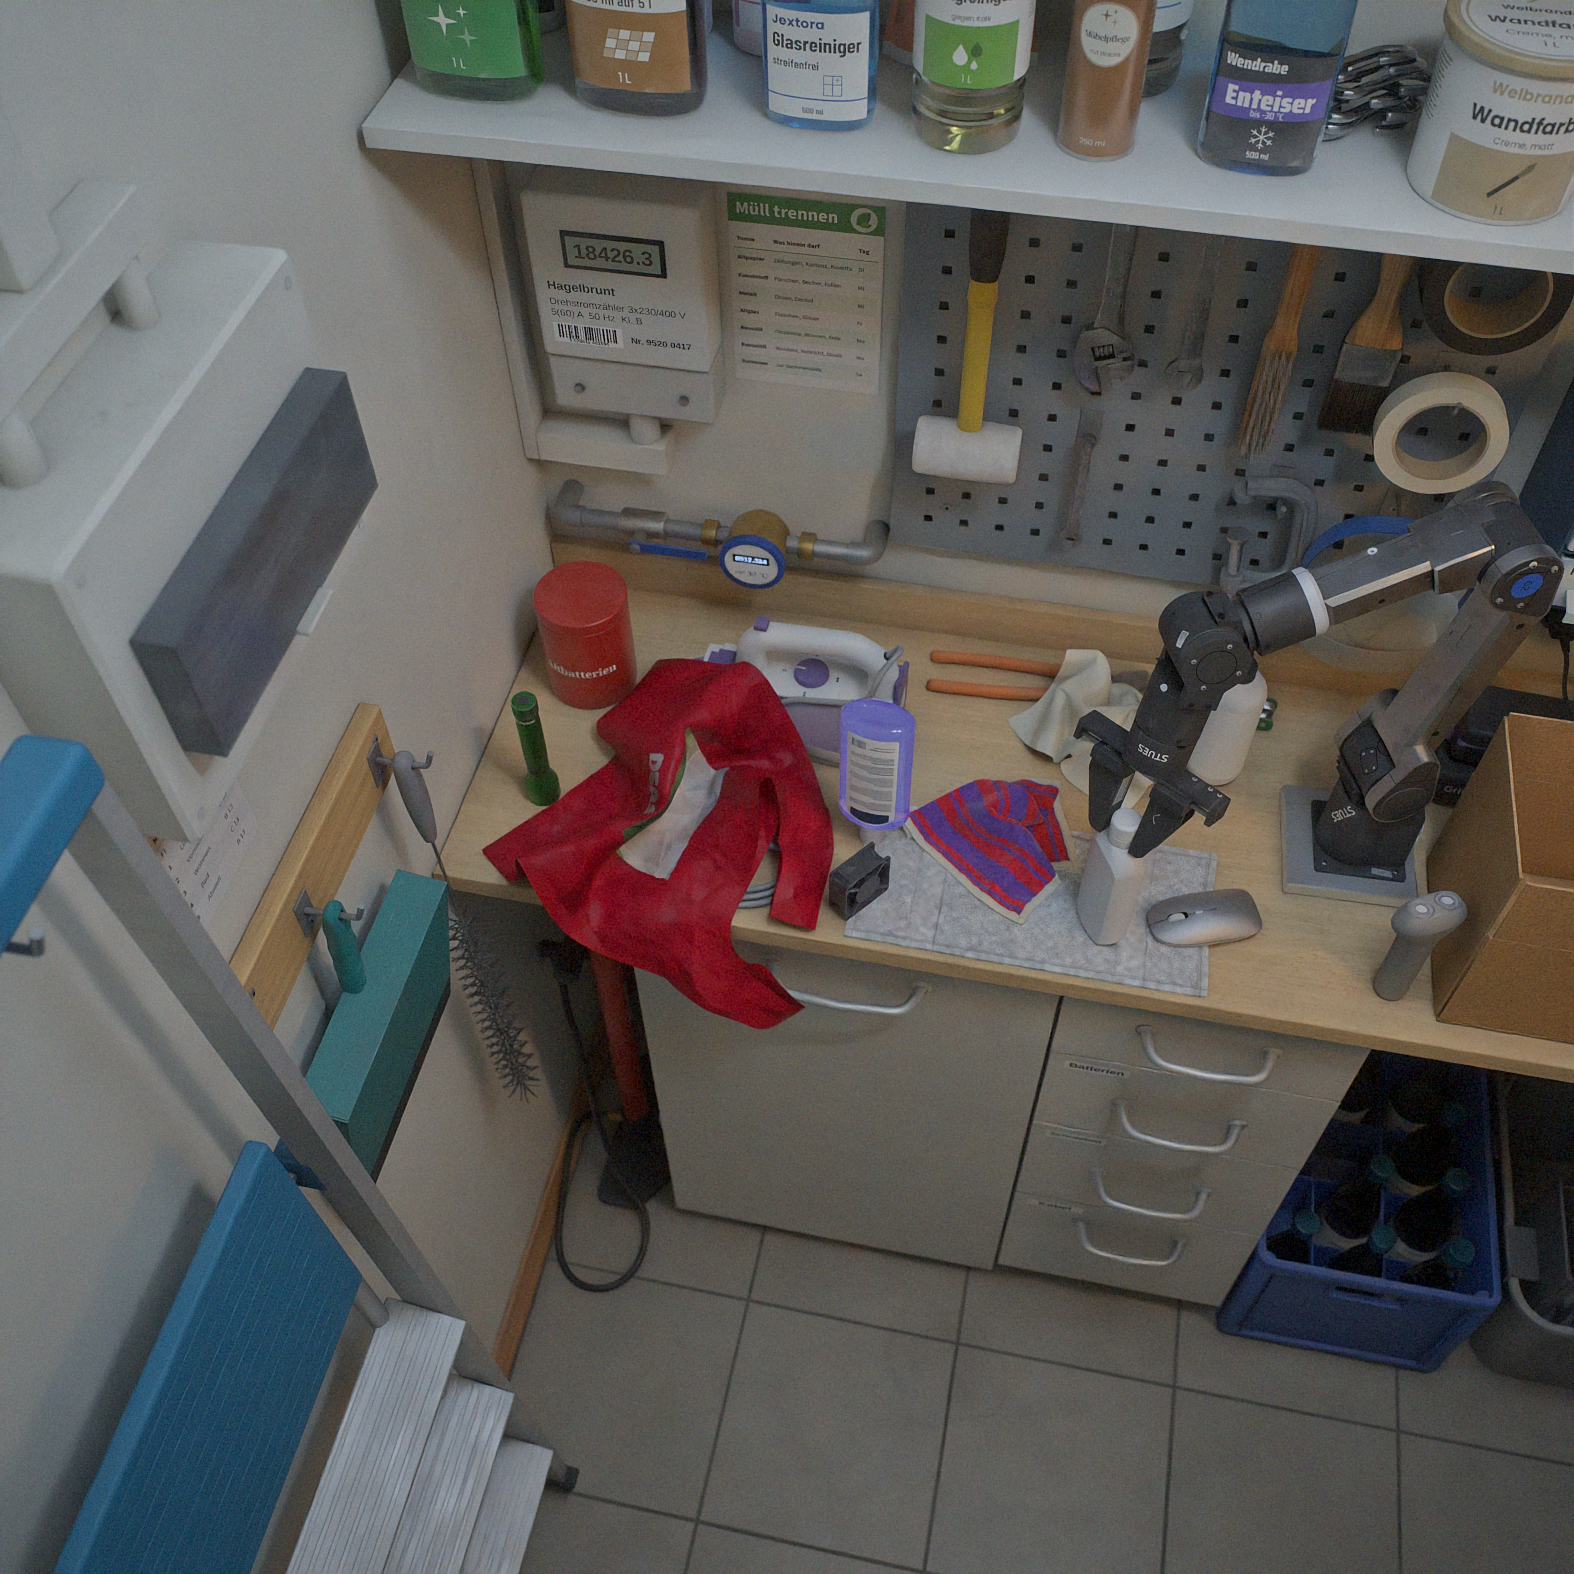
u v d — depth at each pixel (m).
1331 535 1.482
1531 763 1.442
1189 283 1.375
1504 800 1.359
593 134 1.156
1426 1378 2.115
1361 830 1.513
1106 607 1.728
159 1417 0.990
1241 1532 1.999
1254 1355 2.139
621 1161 2.316
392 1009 1.338
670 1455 2.071
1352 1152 2.279
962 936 1.532
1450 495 1.490
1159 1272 2.060
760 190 1.414
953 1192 1.998
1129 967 1.507
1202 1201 1.834
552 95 1.193
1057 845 1.595
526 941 1.971
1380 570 1.247
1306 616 1.249
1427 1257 2.099
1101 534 1.622
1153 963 1.510
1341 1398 2.101
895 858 1.592
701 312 1.463
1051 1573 1.973
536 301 1.565
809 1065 1.807
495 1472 1.803
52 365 0.875
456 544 1.526
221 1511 1.089
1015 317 1.440
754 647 1.617
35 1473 1.031
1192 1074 1.555
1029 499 1.606
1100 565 1.656
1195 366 1.395
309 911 1.259
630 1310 2.193
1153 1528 2.004
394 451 1.349
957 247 1.396
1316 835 1.577
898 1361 2.143
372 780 1.362
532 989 2.031
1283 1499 2.023
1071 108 1.103
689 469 1.698
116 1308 1.105
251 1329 1.103
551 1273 2.228
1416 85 1.103
